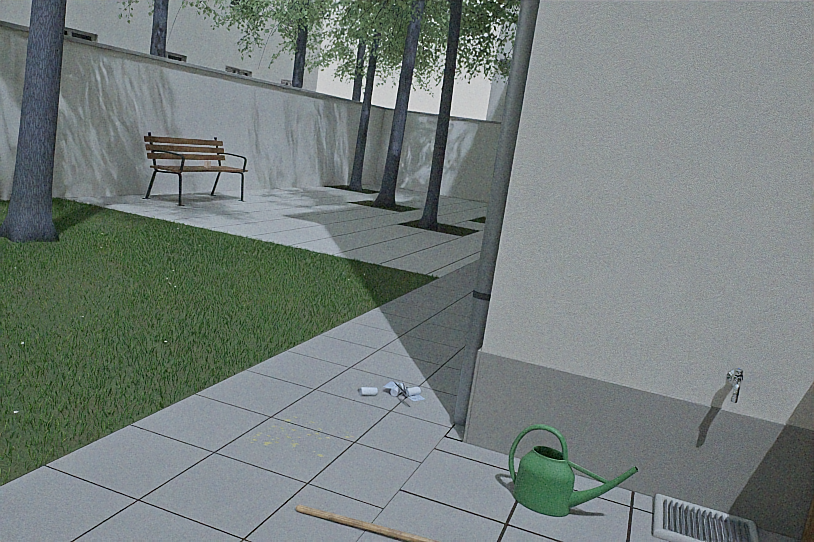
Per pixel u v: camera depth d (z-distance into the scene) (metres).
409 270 6.565
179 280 5.010
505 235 2.799
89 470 2.355
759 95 2.414
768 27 2.377
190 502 2.247
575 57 2.610
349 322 4.549
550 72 2.649
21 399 2.817
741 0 2.394
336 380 3.489
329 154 13.940
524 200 2.753
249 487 2.385
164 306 4.283
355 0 8.676
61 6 5.424
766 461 2.559
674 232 2.573
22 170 5.510
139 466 2.423
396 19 12.437
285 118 12.112
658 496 2.673
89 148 8.179
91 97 8.061
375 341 4.219
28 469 2.319
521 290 2.808
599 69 2.586
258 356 3.688
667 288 2.609
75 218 6.851
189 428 2.756
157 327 3.930
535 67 2.666
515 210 2.771
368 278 5.983
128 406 2.885
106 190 8.555
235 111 10.711
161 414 2.844
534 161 2.717
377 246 7.663
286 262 6.083
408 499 2.450
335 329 4.351
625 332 2.686
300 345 3.950
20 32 7.064
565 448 2.469
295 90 12.241
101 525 2.067
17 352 3.257
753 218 2.474
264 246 6.771
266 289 5.106
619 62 2.558
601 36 2.568
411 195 14.668
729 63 2.433
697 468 2.648
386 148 16.216
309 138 13.047
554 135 2.677
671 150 2.538
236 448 2.646
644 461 2.715
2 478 2.247
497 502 2.516
